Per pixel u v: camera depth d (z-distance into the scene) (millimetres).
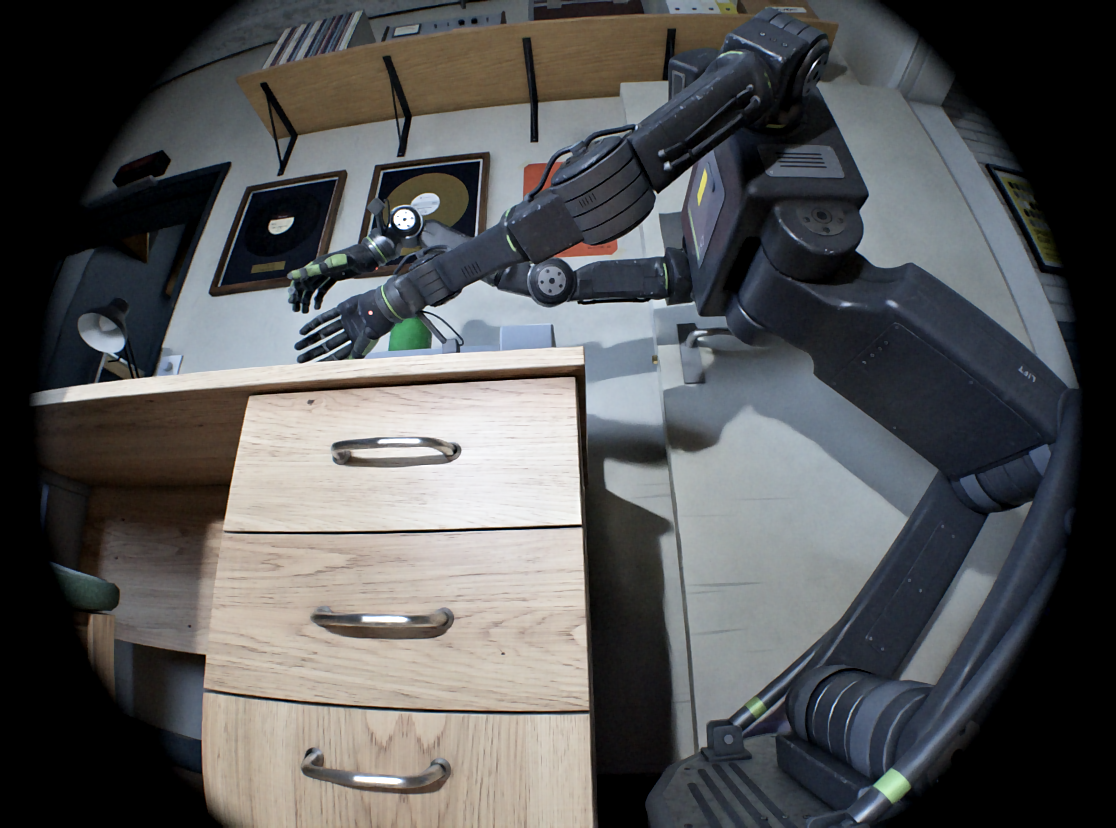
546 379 523
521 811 374
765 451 981
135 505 1016
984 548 866
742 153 555
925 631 823
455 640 431
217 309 1438
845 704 437
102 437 690
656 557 1070
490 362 513
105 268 2131
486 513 473
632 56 1512
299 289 817
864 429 981
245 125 1813
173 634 900
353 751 399
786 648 840
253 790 386
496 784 383
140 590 939
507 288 868
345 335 716
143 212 1800
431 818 375
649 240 1204
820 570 885
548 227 482
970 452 564
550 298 864
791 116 544
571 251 1403
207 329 1412
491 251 538
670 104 472
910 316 503
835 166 541
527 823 370
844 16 1613
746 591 884
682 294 912
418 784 357
